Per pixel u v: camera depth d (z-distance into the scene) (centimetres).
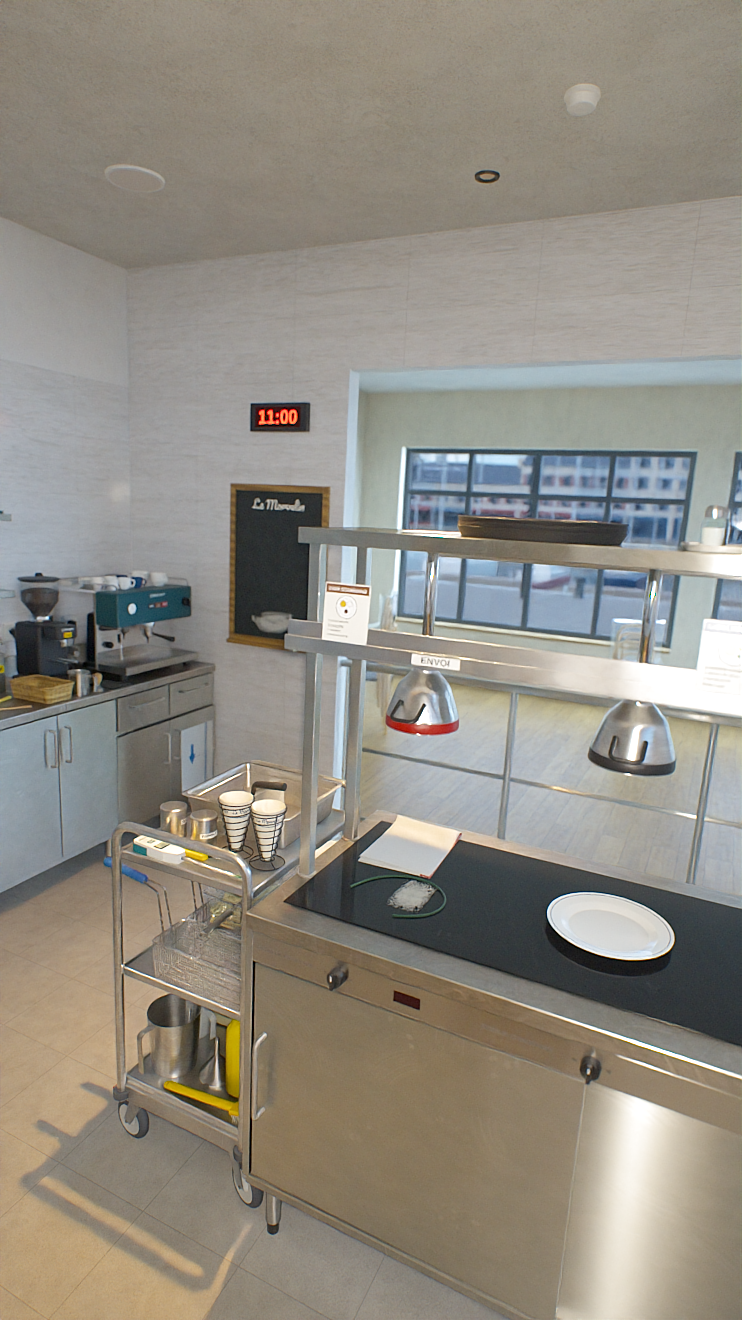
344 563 380.8
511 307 321.2
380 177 278.3
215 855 176.5
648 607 151.1
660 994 145.5
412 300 339.7
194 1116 197.6
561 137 242.5
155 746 385.9
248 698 418.5
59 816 334.1
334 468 371.1
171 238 354.7
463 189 285.1
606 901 176.6
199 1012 216.6
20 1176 201.0
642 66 202.5
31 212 330.6
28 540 373.8
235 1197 198.0
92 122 247.9
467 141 248.1
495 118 232.8
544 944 160.5
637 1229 141.7
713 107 220.7
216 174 282.7
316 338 363.7
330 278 355.3
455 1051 150.3
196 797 206.1
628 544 157.3
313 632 159.7
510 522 144.7
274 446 384.1
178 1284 175.4
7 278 344.6
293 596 392.6
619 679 133.1
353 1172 167.7
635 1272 143.4
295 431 373.3
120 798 367.8
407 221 319.4
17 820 313.7
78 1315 167.7
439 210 306.1
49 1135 214.2
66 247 370.7
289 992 167.2
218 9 187.8
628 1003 142.3
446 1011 149.4
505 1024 144.0
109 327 401.7
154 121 245.2
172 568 427.0
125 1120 212.6
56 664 356.1
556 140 244.5
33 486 372.1
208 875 183.9
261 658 410.0
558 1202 145.7
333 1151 169.3
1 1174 201.3
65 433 385.0
